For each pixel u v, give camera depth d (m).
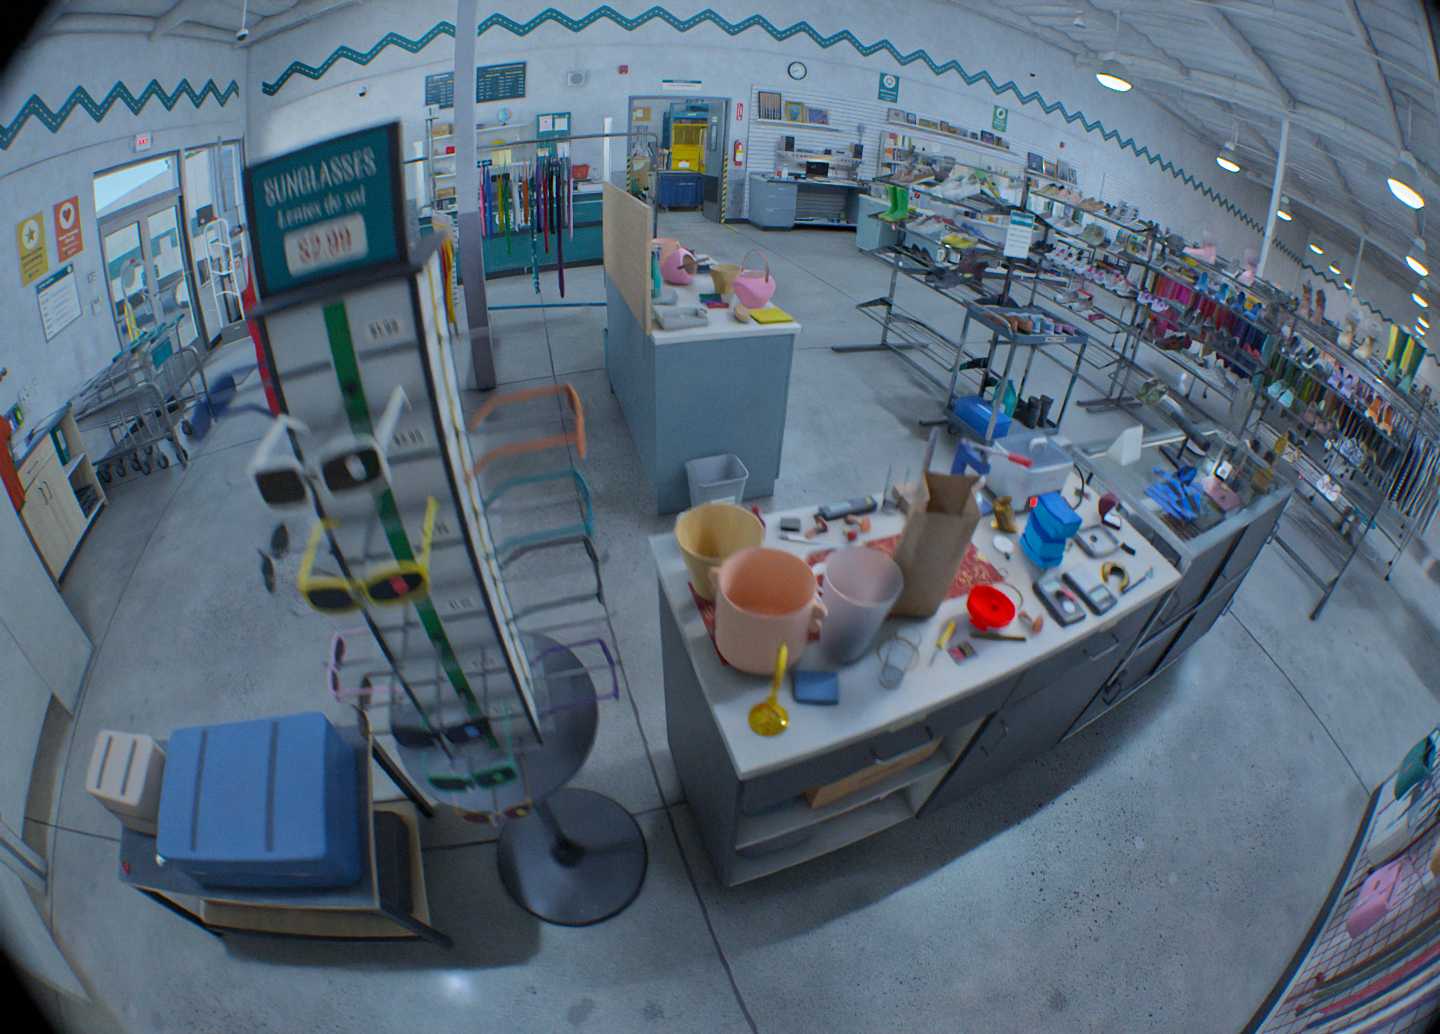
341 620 1.980
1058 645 0.979
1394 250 6.561
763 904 1.347
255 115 4.433
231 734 0.858
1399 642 1.946
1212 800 1.466
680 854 1.460
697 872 1.417
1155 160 10.290
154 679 1.471
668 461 2.504
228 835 0.673
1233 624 2.218
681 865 1.431
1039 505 1.132
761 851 1.337
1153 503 1.453
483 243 5.508
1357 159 3.843
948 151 8.877
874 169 8.792
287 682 1.687
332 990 0.866
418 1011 0.916
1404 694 1.583
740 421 2.513
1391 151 2.398
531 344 4.243
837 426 3.436
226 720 1.469
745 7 6.346
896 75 7.699
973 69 7.905
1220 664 2.012
